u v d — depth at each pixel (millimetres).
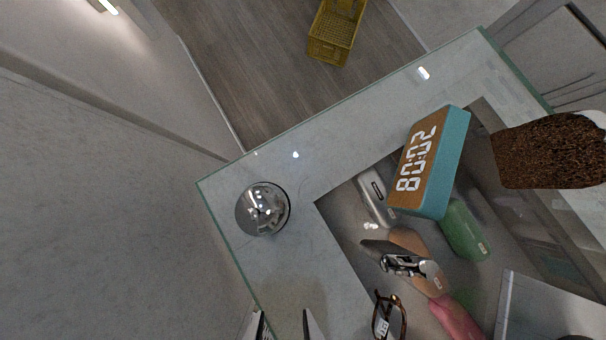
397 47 1369
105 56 273
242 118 1207
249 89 1246
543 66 702
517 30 911
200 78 1120
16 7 176
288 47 1319
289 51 1314
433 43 1392
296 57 1308
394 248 178
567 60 647
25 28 172
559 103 715
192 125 478
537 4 821
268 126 1207
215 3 1352
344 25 1378
